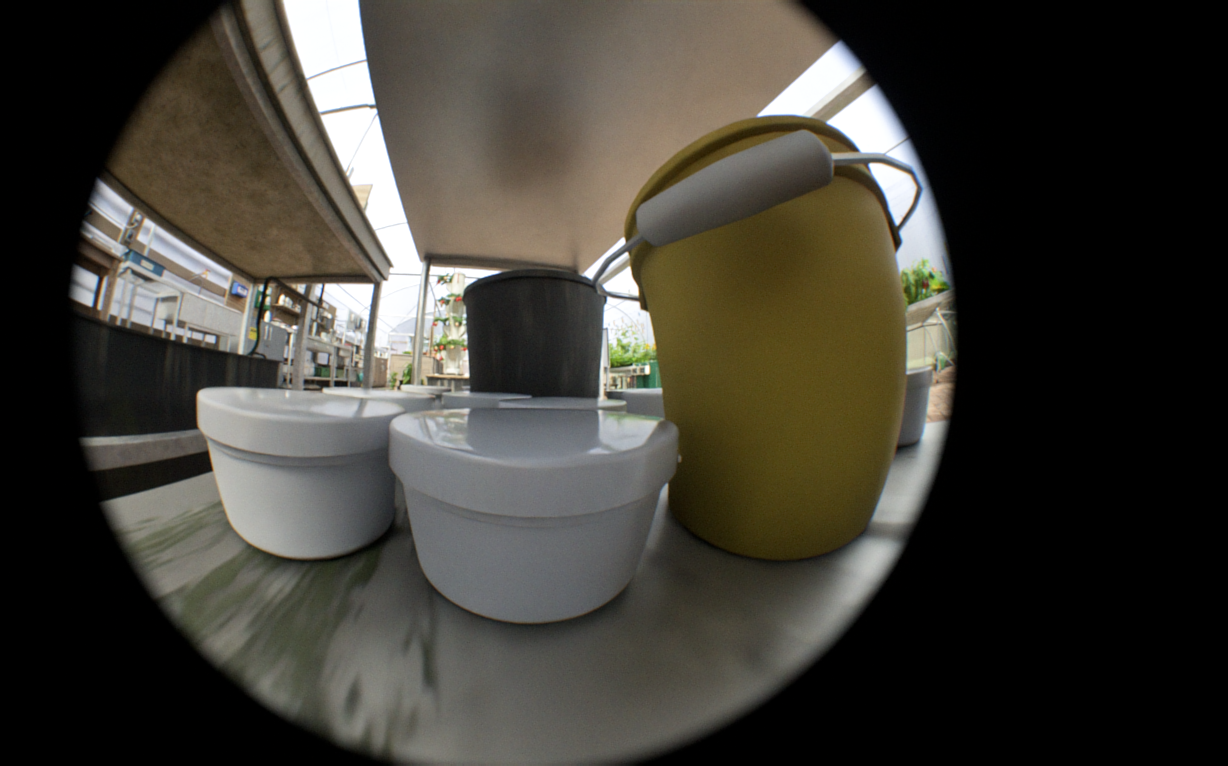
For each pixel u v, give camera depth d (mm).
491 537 53
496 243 889
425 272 973
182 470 141
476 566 54
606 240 828
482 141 446
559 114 369
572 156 479
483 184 586
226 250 520
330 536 67
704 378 96
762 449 65
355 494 81
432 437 66
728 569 55
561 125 396
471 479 52
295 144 269
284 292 3048
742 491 69
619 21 158
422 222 745
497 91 323
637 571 75
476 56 248
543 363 445
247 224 437
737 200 51
